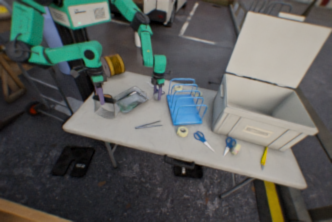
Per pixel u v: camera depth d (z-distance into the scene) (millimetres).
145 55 751
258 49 793
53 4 688
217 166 698
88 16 755
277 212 1215
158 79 820
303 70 794
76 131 725
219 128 776
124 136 731
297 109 772
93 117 786
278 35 753
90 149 1403
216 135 809
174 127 809
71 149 1366
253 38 777
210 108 954
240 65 839
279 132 699
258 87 876
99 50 582
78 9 702
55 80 1221
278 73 821
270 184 1370
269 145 774
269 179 690
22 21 570
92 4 745
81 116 780
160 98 914
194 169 1399
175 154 703
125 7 817
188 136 780
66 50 598
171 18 4001
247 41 787
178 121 819
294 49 764
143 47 770
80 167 1280
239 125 731
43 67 1099
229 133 785
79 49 603
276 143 756
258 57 808
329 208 1093
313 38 732
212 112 930
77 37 935
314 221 1168
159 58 750
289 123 648
